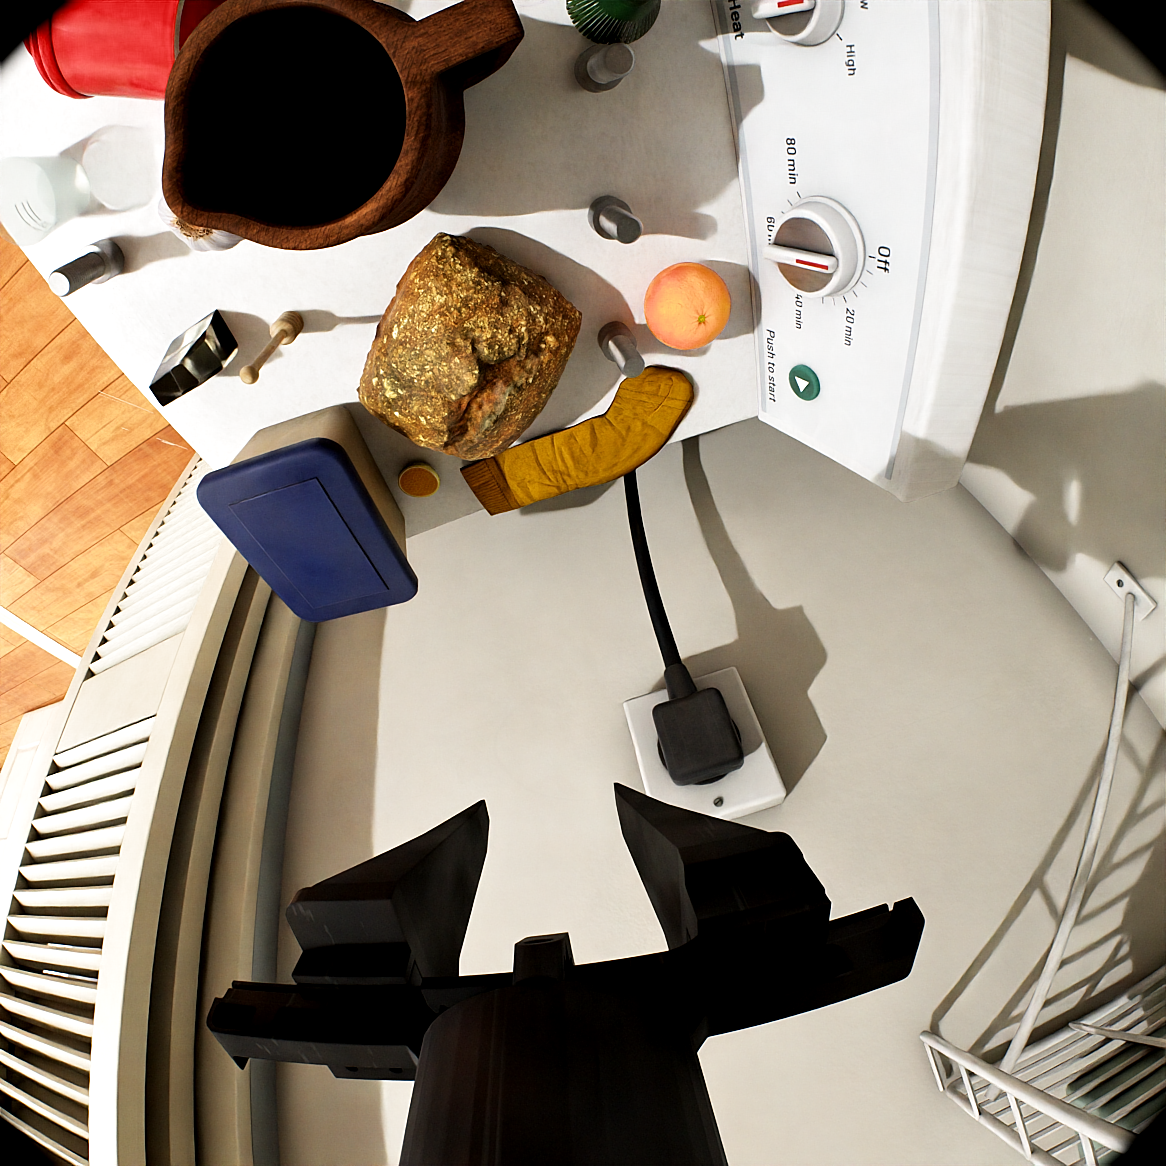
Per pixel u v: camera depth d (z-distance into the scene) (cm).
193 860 39.0
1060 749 31.2
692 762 34.3
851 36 17.0
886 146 20.5
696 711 36.6
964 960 25.7
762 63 22.2
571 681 49.5
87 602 158.3
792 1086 24.5
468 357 31.0
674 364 42.9
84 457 116.3
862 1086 23.1
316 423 36.9
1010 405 37.8
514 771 45.3
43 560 138.1
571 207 31.4
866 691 39.9
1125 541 29.4
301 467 32.8
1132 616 28.4
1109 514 30.4
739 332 41.2
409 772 48.3
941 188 19.7
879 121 19.7
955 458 33.9
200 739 47.9
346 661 60.6
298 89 20.6
